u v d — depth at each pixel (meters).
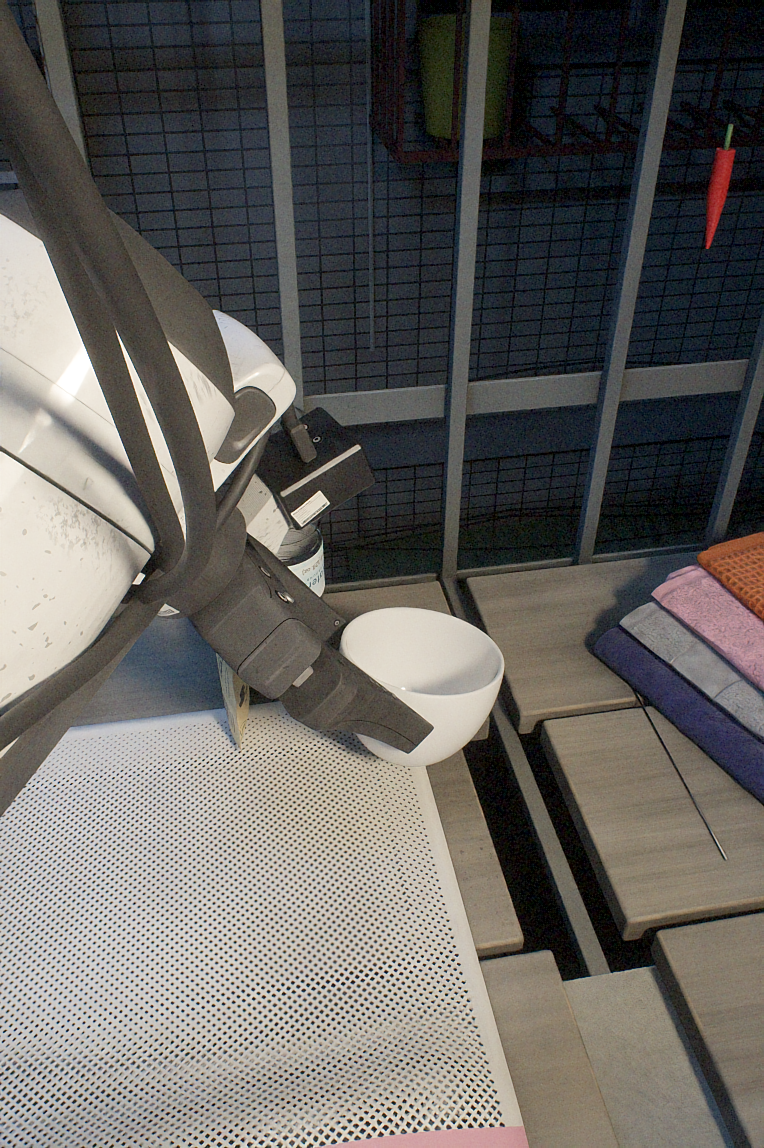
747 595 0.622
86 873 0.522
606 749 0.595
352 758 0.587
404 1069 0.441
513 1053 0.447
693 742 0.599
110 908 0.506
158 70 2.414
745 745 0.573
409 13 2.438
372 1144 0.396
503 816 4.306
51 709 0.227
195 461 0.162
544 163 2.730
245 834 0.543
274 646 0.385
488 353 3.064
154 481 0.217
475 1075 0.439
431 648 0.571
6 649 0.224
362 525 3.386
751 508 3.616
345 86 2.514
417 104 2.573
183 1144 0.394
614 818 0.553
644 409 3.243
